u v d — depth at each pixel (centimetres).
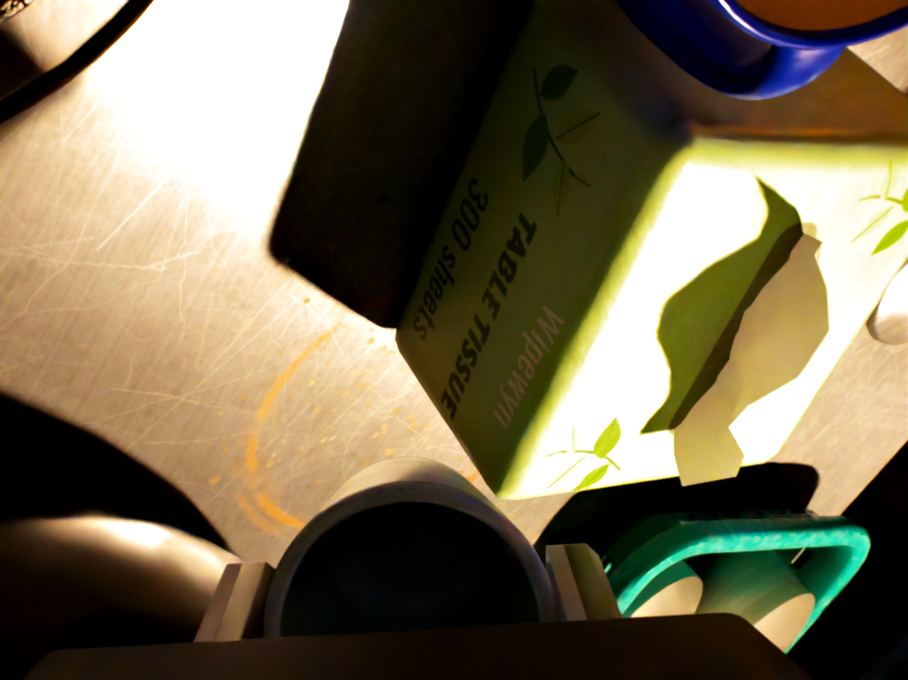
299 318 34.5
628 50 29.2
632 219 28.0
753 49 25.3
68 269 30.0
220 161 30.0
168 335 32.7
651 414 32.7
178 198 30.1
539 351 30.5
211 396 34.9
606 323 29.5
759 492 52.9
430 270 33.9
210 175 30.1
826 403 50.7
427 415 39.7
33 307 30.3
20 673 25.8
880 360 50.4
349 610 26.8
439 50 30.8
